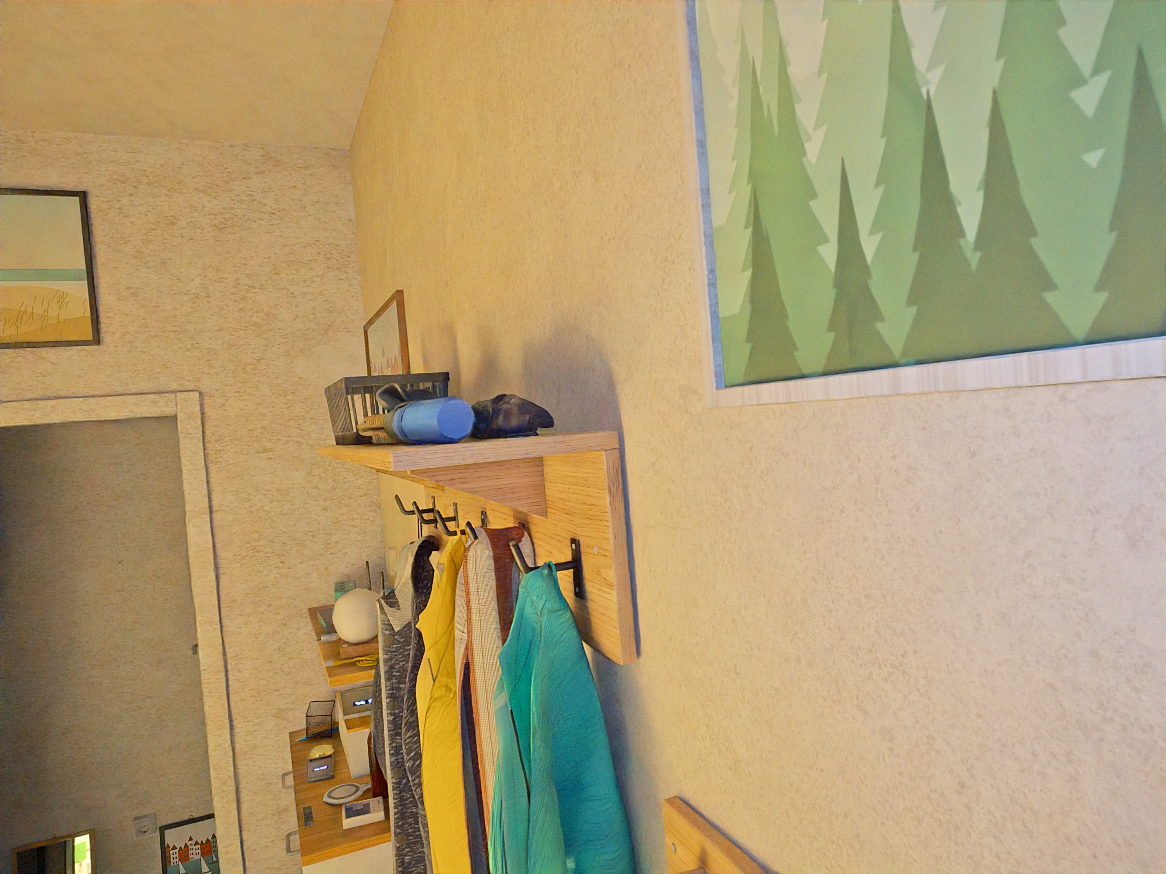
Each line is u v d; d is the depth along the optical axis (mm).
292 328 2488
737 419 623
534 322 1046
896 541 477
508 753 874
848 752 534
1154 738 345
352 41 1866
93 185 2276
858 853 533
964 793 445
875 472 488
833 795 553
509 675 854
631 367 790
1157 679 342
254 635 2433
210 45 1830
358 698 2268
